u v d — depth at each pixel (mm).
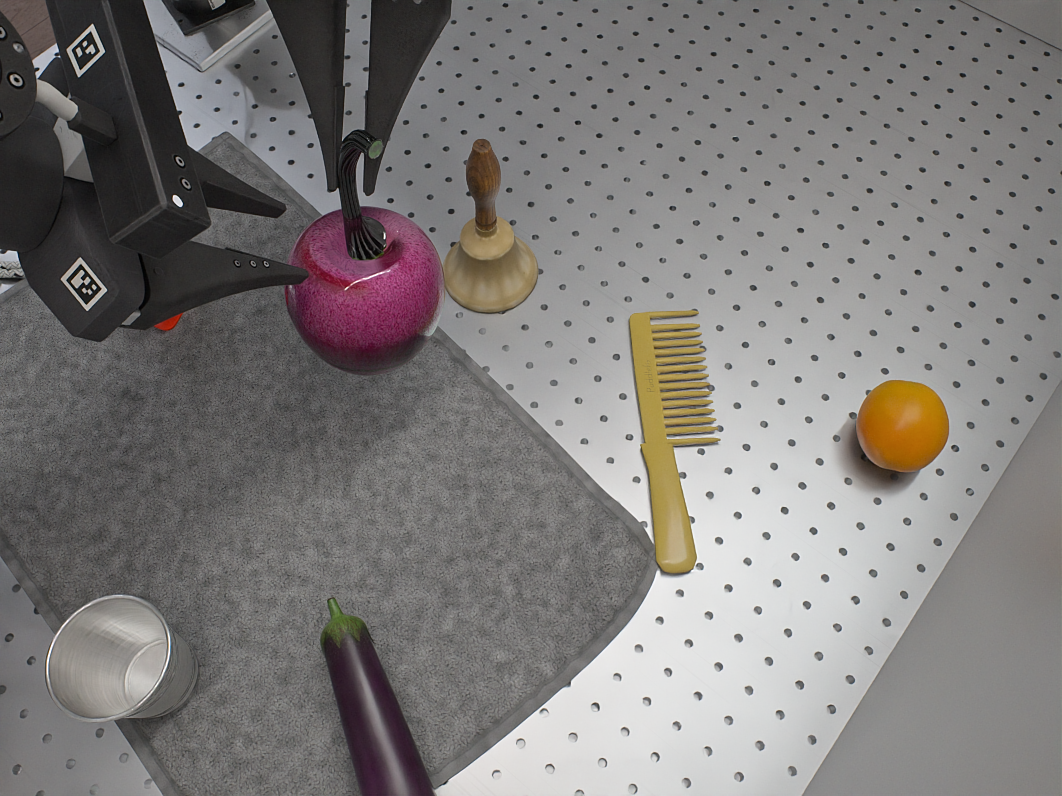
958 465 690
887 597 647
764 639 635
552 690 618
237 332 742
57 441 702
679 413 703
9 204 354
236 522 672
